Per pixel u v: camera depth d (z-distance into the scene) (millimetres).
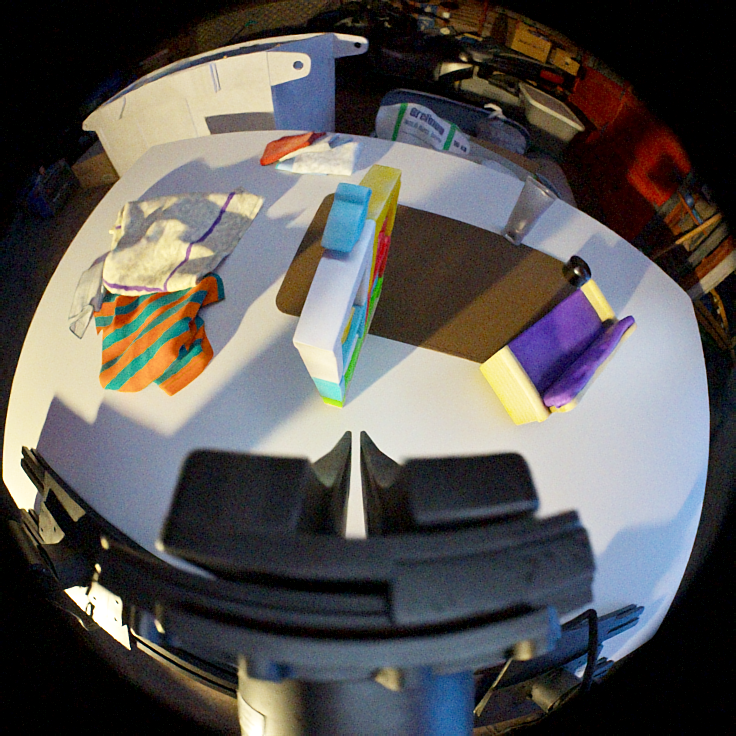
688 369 365
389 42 1247
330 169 409
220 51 532
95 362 313
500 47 946
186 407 305
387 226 226
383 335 339
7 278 1194
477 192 431
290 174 422
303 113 712
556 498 292
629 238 1241
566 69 870
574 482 298
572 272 366
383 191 158
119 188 432
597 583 250
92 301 322
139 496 269
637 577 243
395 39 1203
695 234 567
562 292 376
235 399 312
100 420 290
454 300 357
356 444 305
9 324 1043
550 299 370
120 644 574
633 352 360
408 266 369
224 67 411
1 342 990
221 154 448
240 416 307
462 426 315
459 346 339
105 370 299
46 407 283
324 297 141
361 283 190
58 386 296
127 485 270
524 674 175
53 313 333
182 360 309
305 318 140
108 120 508
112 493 264
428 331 343
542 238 410
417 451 305
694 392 350
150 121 596
